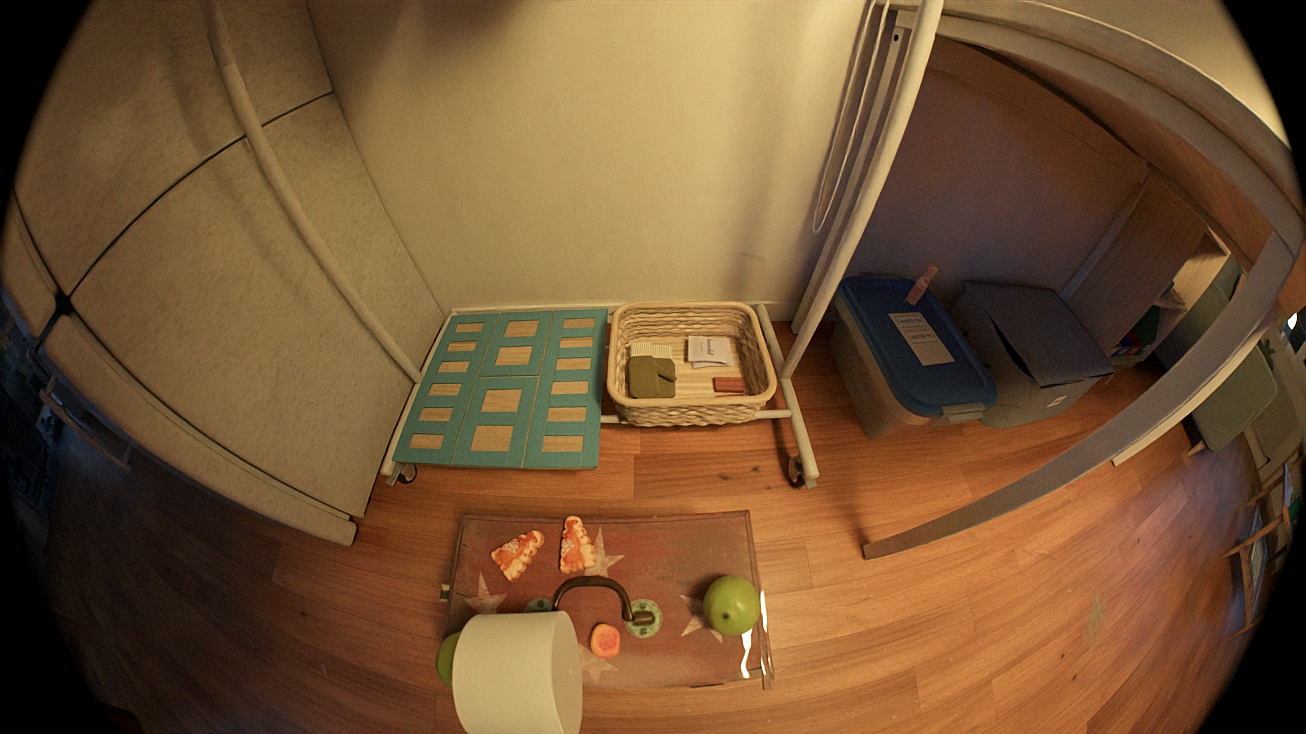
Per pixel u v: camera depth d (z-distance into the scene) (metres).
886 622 0.458
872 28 0.402
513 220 0.696
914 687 0.370
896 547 0.454
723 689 0.414
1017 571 0.464
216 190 0.245
